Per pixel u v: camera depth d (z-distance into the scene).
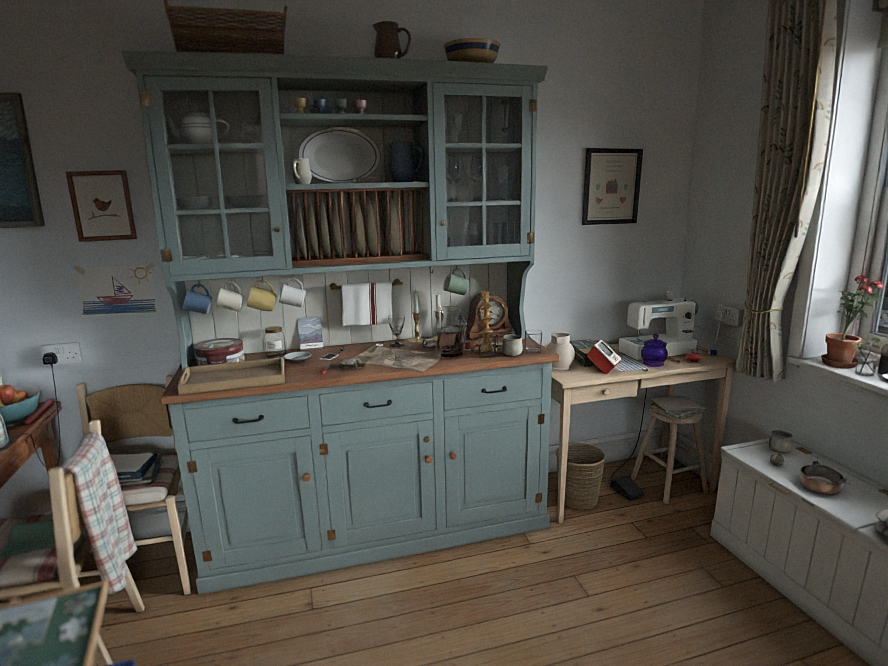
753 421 2.671
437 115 2.200
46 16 2.001
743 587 2.185
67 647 1.172
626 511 2.736
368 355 2.416
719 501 2.452
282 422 2.139
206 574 2.205
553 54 2.573
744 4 2.480
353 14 2.295
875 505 1.925
